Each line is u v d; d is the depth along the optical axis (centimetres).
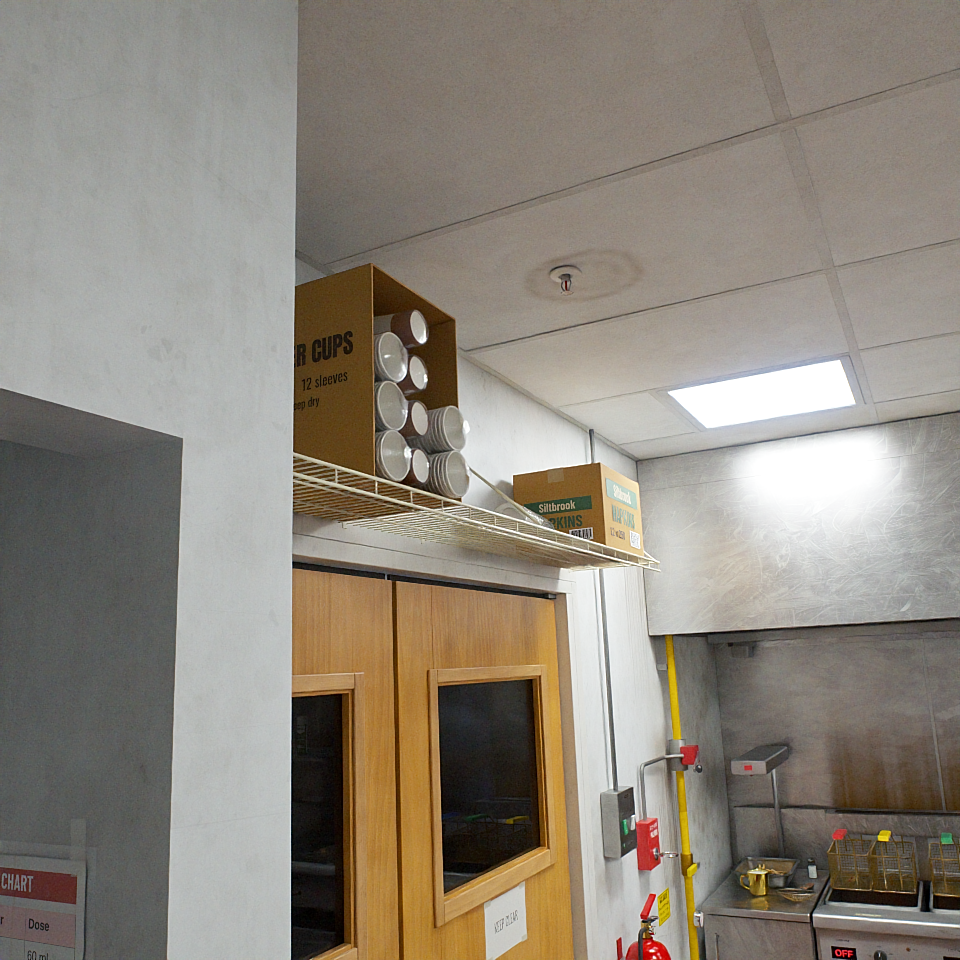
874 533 312.7
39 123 63.2
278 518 81.1
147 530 71.9
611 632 308.9
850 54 120.7
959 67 124.1
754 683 429.5
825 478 324.0
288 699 78.9
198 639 70.3
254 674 75.4
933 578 301.0
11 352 58.8
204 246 77.1
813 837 398.1
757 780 421.0
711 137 139.3
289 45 92.8
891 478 313.1
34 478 80.6
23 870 72.0
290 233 88.6
